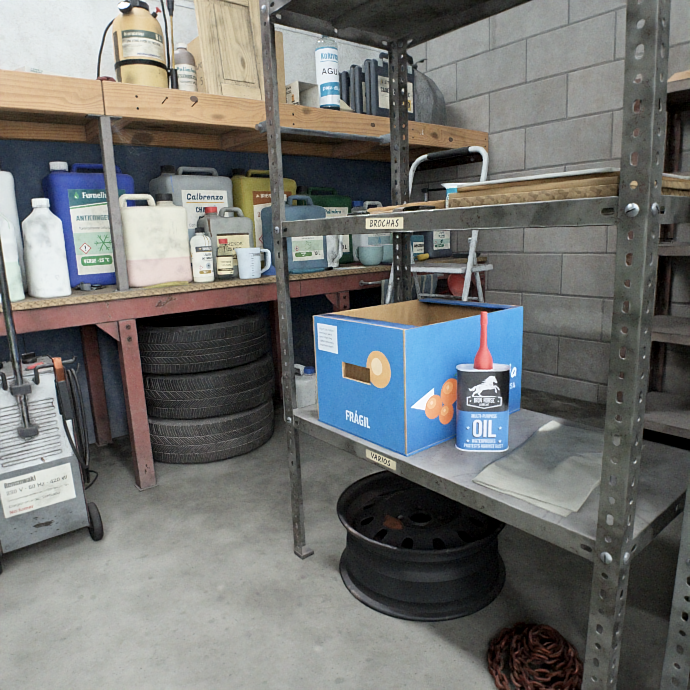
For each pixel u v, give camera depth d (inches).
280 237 47.64
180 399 75.73
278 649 42.22
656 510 30.98
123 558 55.39
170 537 59.16
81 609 47.58
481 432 40.43
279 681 39.05
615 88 85.35
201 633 44.26
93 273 75.03
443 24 49.57
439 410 41.87
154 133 85.95
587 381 97.89
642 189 23.69
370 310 50.87
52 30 76.14
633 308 24.89
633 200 24.08
